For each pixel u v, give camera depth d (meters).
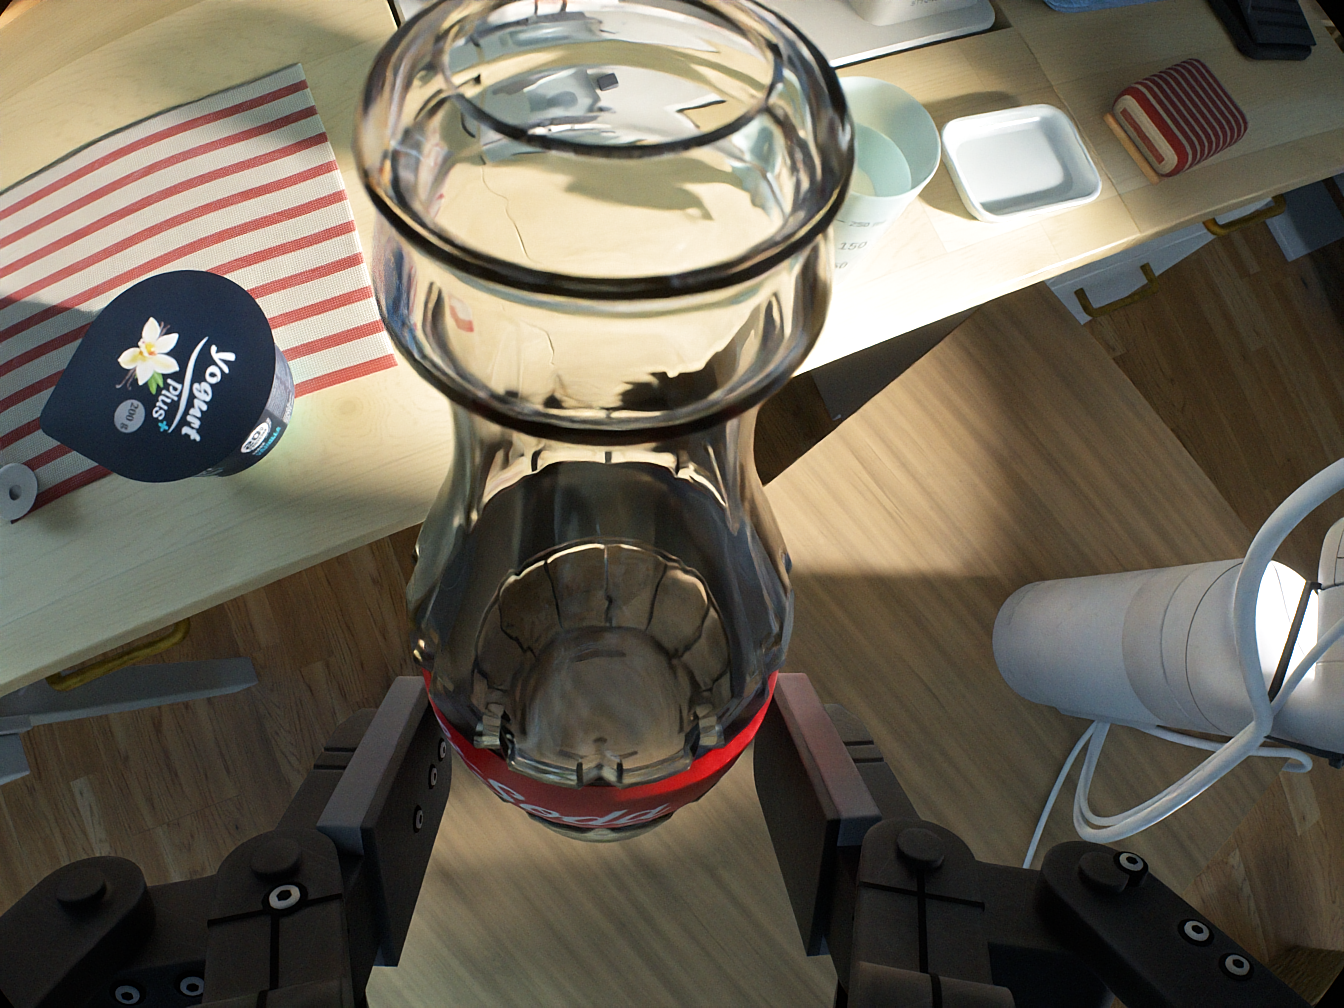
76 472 0.358
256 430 0.324
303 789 0.086
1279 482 1.217
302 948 0.058
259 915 0.060
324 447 0.372
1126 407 0.545
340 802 0.078
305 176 0.396
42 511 0.355
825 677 0.493
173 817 0.998
